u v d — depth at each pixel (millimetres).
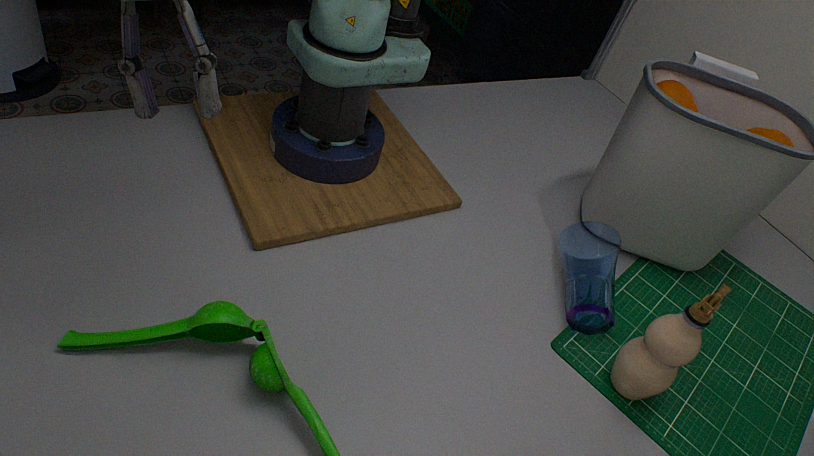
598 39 1903
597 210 820
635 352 615
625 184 764
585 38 1949
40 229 622
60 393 497
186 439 496
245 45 2492
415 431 555
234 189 720
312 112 737
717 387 691
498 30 2322
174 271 625
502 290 728
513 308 709
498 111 1078
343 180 774
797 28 921
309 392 558
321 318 627
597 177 830
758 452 632
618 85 1256
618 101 1250
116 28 2342
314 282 663
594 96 1238
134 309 578
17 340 522
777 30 949
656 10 1140
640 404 643
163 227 668
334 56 664
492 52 2381
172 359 548
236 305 554
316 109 730
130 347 546
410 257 732
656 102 690
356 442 532
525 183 921
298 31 694
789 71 945
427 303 681
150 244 644
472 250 770
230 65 2340
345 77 676
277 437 517
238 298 620
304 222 707
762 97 771
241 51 2446
